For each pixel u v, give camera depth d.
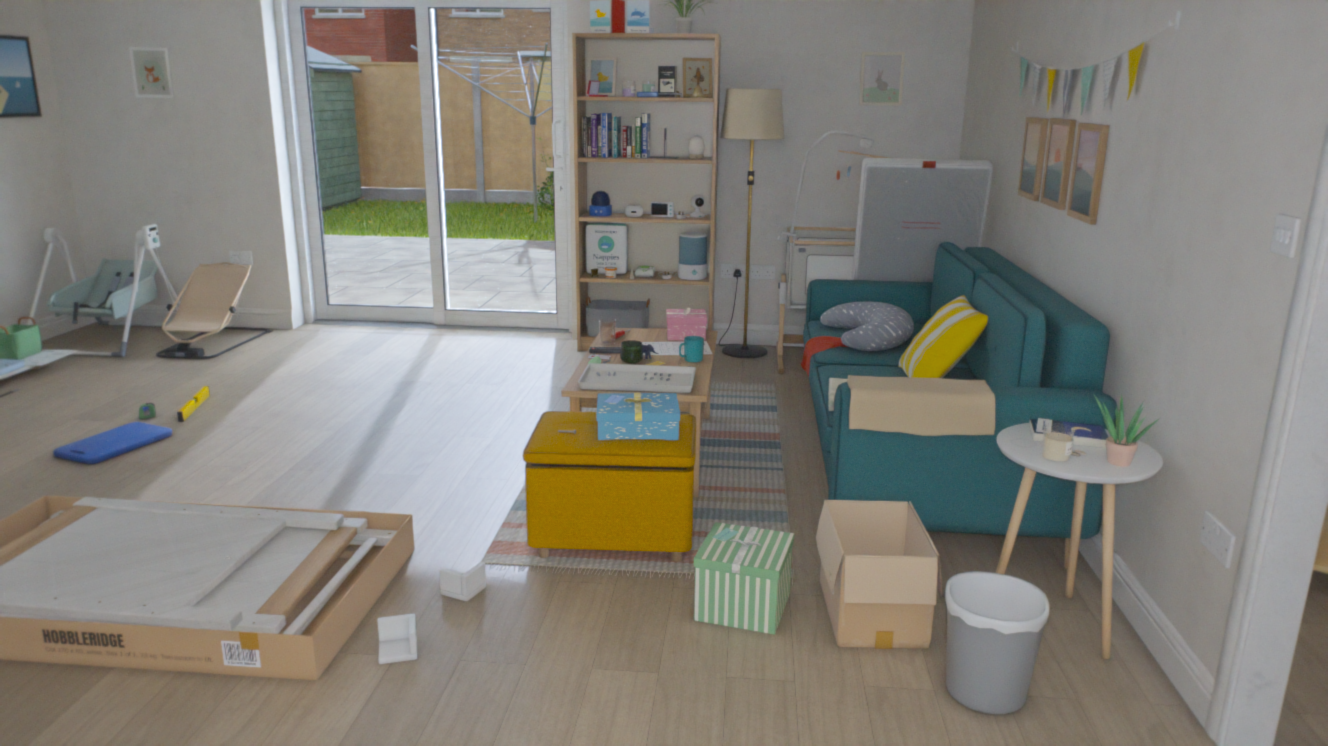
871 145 4.965
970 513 2.999
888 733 2.284
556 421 3.213
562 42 5.544
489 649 2.606
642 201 5.574
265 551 2.910
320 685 2.440
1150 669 2.552
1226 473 2.283
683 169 5.501
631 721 2.316
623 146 5.322
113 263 5.871
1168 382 2.614
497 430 4.273
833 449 3.023
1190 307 2.500
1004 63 4.472
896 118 5.341
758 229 5.584
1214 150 2.401
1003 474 2.960
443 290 6.037
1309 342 1.965
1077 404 2.887
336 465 3.857
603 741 2.244
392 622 2.595
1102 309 3.121
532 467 2.992
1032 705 2.395
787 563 2.798
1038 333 2.993
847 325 4.318
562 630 2.701
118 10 5.562
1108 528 2.533
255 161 5.742
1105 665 2.567
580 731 2.278
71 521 3.015
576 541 3.049
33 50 5.535
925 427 2.923
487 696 2.404
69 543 2.882
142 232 5.504
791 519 3.420
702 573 2.709
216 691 2.411
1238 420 2.237
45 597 2.561
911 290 4.548
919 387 2.963
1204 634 2.362
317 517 3.056
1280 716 2.364
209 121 5.698
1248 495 2.180
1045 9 3.862
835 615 2.662
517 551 3.148
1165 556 2.594
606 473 2.979
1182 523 2.501
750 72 5.343
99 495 3.549
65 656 2.511
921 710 2.371
